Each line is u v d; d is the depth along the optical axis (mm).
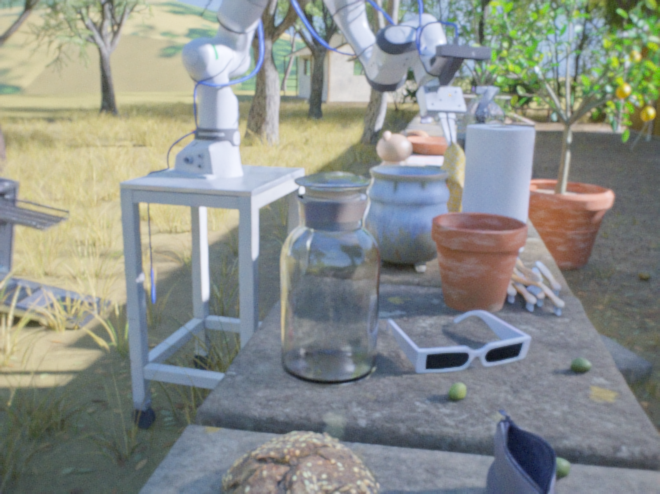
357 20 1609
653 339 2629
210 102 1802
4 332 2448
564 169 3660
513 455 483
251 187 1703
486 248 848
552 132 14083
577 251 3607
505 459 436
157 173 1920
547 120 17439
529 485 415
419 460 546
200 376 1832
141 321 1848
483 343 794
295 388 671
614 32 3506
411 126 4495
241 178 1850
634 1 16494
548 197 3501
